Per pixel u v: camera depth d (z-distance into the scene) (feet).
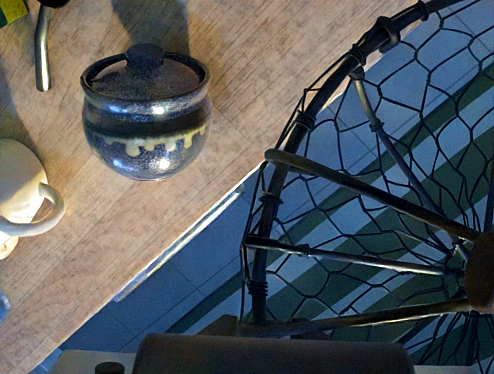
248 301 6.389
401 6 1.539
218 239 6.204
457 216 5.169
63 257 2.373
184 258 6.472
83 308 2.458
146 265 2.231
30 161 2.148
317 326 0.688
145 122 1.616
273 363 0.406
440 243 0.999
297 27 1.660
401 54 4.787
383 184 5.295
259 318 0.742
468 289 0.579
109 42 1.890
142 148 1.636
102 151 1.675
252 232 0.782
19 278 2.527
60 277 2.429
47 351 2.672
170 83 1.649
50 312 2.547
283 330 0.707
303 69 1.705
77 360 0.522
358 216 5.509
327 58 1.667
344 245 5.687
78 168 2.152
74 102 2.036
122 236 2.213
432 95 4.835
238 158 1.901
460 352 5.730
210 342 0.424
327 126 5.270
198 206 2.033
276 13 1.664
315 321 0.692
